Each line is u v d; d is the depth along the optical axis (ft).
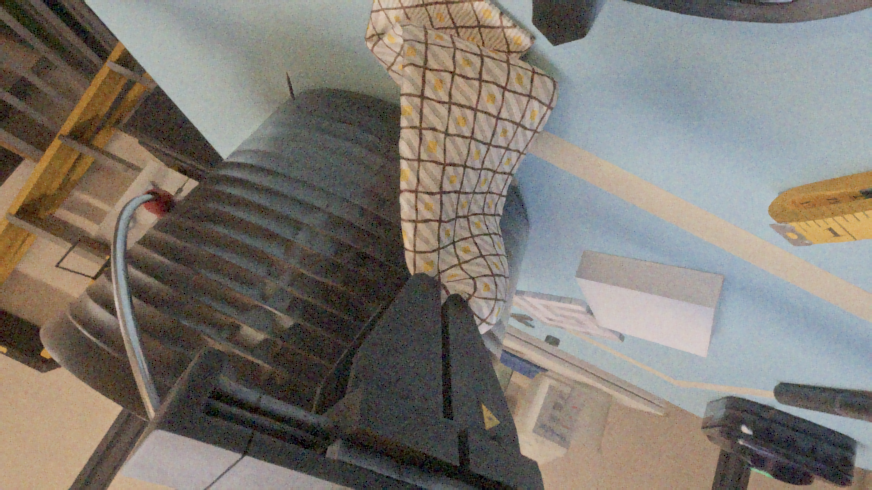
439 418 0.374
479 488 0.383
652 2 0.430
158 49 1.162
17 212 3.970
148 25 1.053
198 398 0.262
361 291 0.672
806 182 0.591
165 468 0.270
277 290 0.636
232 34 0.913
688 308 0.967
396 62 0.676
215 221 0.709
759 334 1.136
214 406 0.312
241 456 0.260
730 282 0.946
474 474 0.363
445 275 0.596
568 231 1.073
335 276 0.665
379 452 0.334
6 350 3.706
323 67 0.873
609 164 0.748
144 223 3.153
